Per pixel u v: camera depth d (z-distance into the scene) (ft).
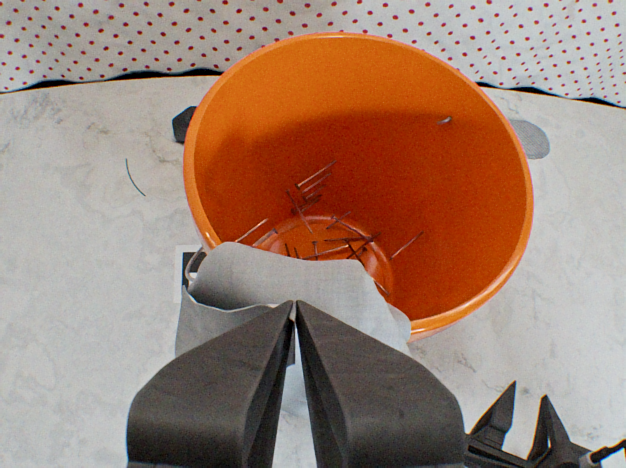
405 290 1.754
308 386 0.387
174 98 2.208
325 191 1.859
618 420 1.719
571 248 2.075
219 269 0.909
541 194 2.191
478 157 1.283
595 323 1.916
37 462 1.434
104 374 1.624
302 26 2.040
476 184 1.312
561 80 2.422
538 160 2.285
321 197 1.892
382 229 1.894
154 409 0.223
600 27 2.001
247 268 0.901
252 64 1.167
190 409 0.226
